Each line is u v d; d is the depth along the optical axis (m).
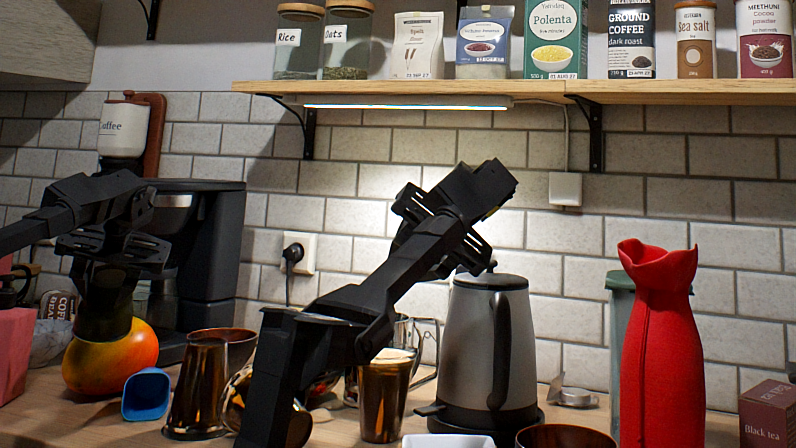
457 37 1.430
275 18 1.775
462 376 1.080
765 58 1.193
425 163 1.547
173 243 1.526
